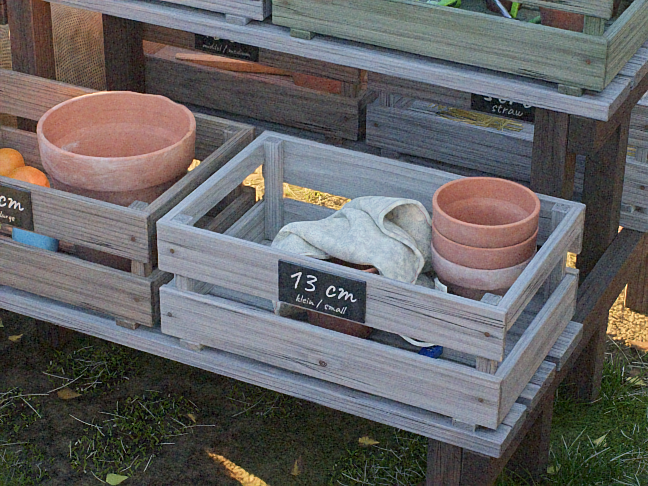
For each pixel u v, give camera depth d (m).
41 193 2.044
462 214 2.033
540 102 2.000
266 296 1.951
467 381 1.875
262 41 2.145
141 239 2.004
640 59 2.077
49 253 2.089
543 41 1.966
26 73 2.359
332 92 2.602
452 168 2.467
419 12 2.025
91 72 2.753
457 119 2.506
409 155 2.502
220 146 2.227
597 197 2.295
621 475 2.324
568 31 1.952
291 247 1.980
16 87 2.342
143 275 2.047
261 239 2.225
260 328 1.977
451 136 2.429
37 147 2.375
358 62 2.092
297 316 2.073
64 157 2.046
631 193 2.339
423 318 1.862
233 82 2.566
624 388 2.442
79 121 2.190
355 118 2.495
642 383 2.505
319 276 1.896
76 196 2.028
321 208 2.196
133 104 2.201
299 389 1.989
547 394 2.069
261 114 2.570
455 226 1.934
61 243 2.220
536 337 1.955
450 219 1.936
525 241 1.950
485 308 1.819
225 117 2.609
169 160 2.063
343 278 1.882
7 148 2.331
